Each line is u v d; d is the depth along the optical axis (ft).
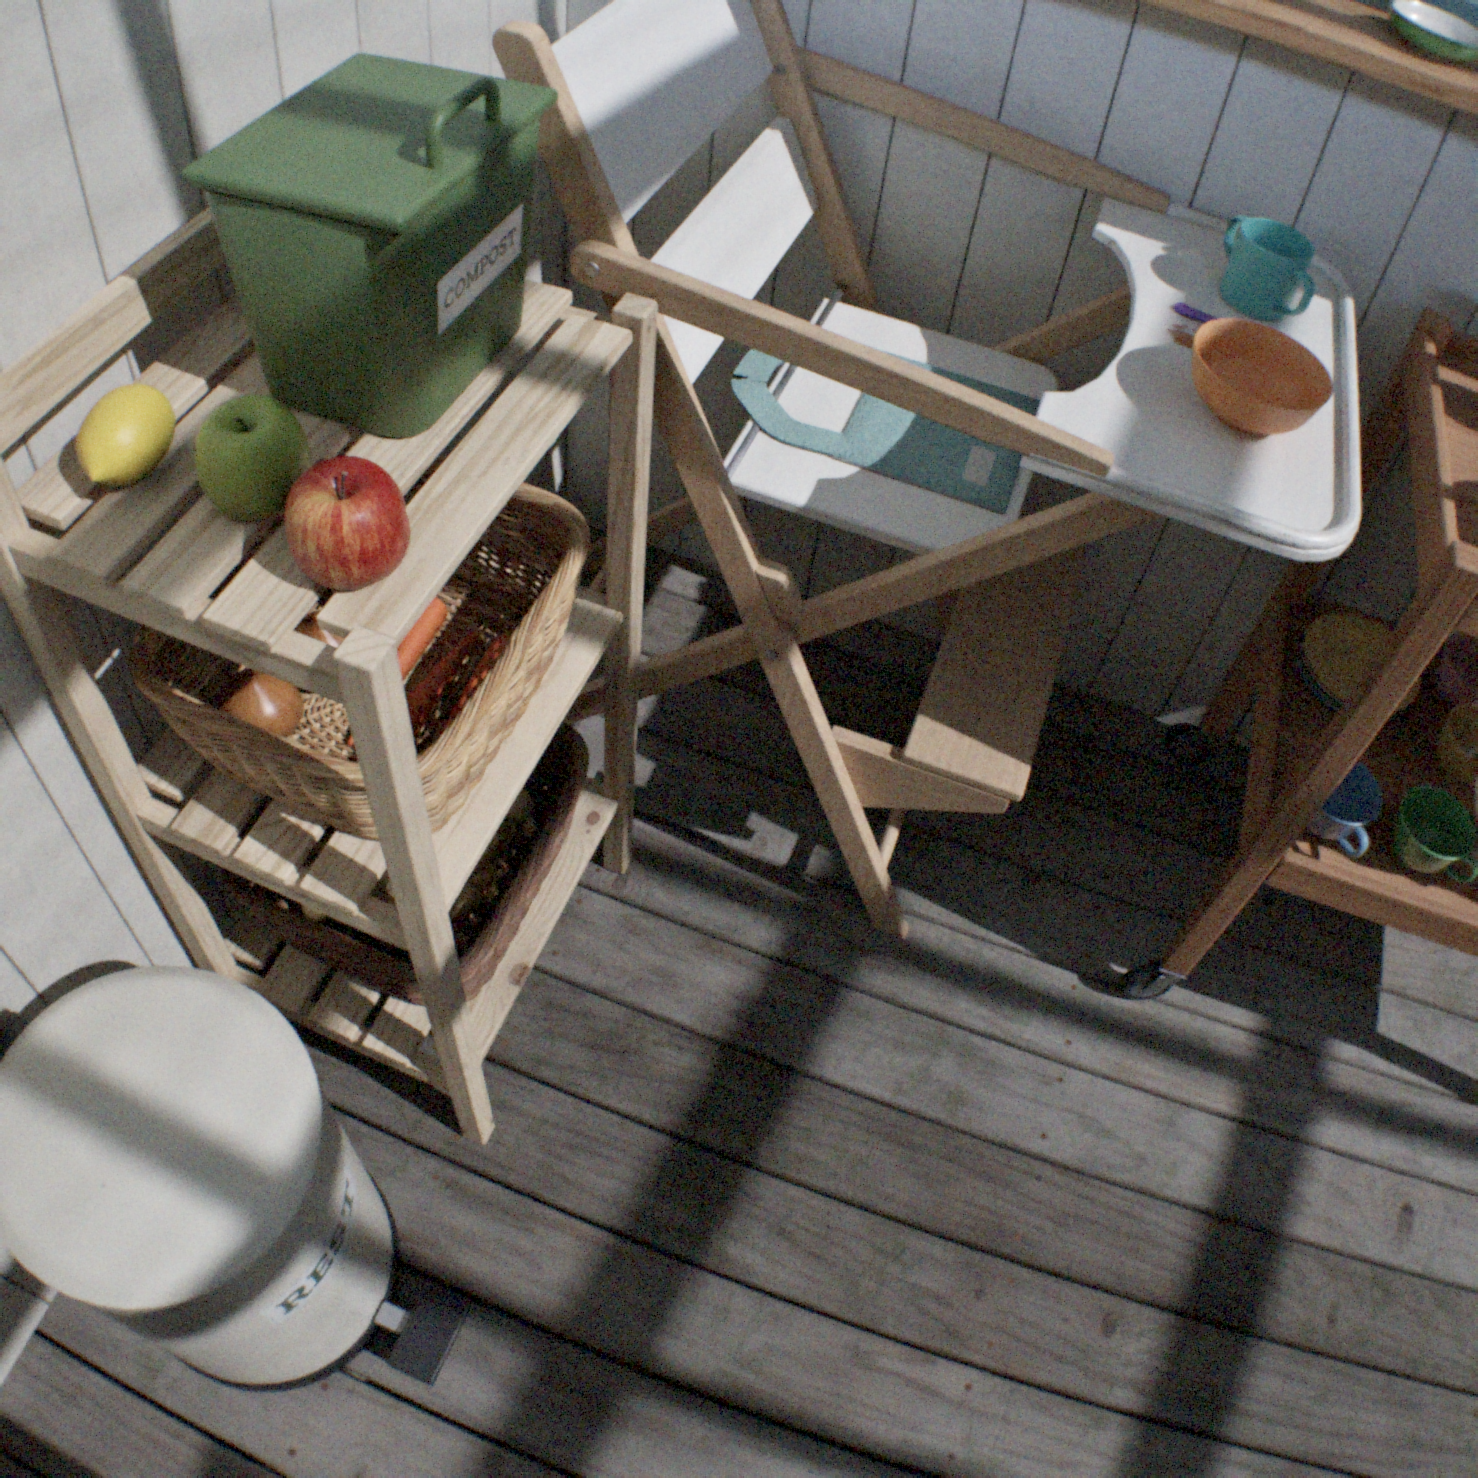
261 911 3.640
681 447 3.416
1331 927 5.005
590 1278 3.896
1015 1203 4.169
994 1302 3.933
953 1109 4.390
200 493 3.239
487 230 2.498
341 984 3.950
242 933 4.028
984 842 5.162
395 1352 3.521
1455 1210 4.186
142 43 2.393
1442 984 4.848
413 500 2.513
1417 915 3.772
